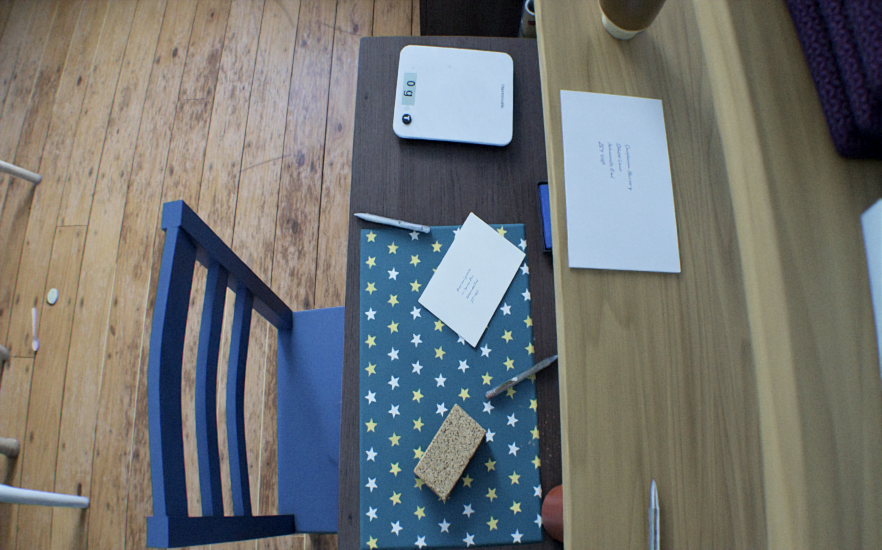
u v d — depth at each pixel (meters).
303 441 1.182
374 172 1.005
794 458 0.159
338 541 0.844
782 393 0.168
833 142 0.182
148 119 1.917
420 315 0.937
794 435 0.161
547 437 0.885
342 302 1.737
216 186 1.842
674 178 0.549
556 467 0.872
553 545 0.841
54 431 1.621
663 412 0.488
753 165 0.187
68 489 1.574
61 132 1.912
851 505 0.152
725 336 0.506
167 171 1.859
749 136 0.189
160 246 1.787
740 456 0.476
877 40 0.150
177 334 0.785
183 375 1.675
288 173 1.852
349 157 1.866
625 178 0.546
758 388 0.184
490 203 0.989
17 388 1.656
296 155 1.869
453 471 0.843
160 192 1.839
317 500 1.150
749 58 0.196
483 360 0.917
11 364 1.677
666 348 0.503
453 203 0.989
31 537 1.530
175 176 1.854
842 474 0.155
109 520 1.554
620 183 0.544
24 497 1.283
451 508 0.857
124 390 1.660
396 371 0.913
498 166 1.008
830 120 0.182
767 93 0.192
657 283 0.519
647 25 0.555
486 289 0.945
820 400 0.162
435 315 0.935
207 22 2.028
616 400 0.491
